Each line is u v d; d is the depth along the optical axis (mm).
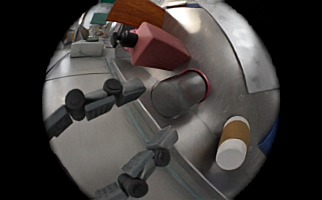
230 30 94
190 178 98
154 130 146
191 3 132
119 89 50
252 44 69
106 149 92
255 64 80
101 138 100
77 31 313
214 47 149
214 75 167
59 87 106
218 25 119
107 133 112
